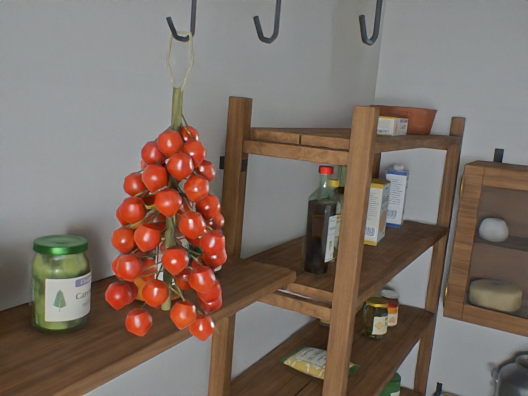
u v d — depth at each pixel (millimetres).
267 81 1420
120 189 1009
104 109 944
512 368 1879
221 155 1286
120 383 1095
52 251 734
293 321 1821
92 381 658
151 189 616
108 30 924
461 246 1816
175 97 629
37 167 843
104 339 753
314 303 1204
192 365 1318
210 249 629
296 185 1675
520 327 1755
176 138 615
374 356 1688
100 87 928
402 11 2100
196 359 1330
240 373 1545
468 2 1983
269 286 1041
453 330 2139
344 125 1948
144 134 1042
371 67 2101
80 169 918
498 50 1952
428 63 2074
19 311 824
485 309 1803
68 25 851
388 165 2193
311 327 1873
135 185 632
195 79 1153
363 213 1122
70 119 883
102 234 986
